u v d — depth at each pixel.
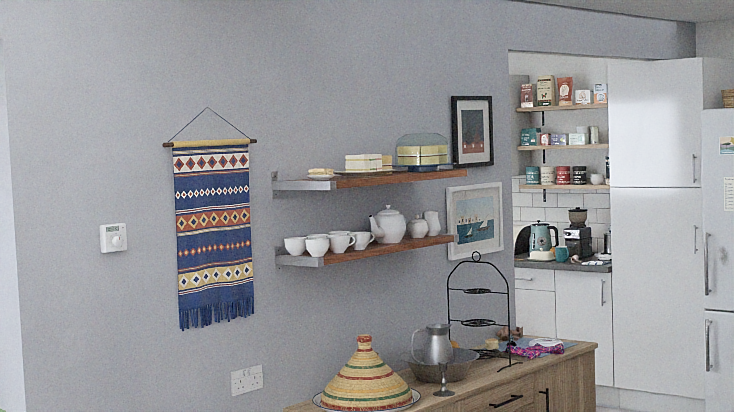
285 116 3.872
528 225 7.459
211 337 3.615
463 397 4.002
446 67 4.636
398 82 4.378
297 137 3.923
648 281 6.393
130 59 3.336
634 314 6.469
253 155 3.752
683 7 5.725
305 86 3.951
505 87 5.002
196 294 3.543
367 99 4.228
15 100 3.029
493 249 4.898
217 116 3.619
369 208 4.249
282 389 3.884
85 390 3.228
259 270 3.784
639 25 6.073
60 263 3.153
